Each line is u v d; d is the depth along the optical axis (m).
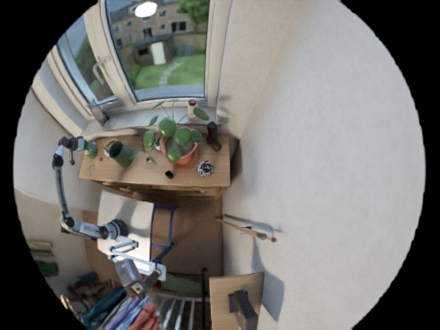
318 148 0.202
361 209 0.097
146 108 0.636
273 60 0.309
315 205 0.204
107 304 0.240
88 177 0.564
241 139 0.798
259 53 0.292
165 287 1.033
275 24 0.174
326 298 0.086
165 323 0.503
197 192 1.145
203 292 0.937
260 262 0.413
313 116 0.206
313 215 0.206
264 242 0.412
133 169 0.625
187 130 0.408
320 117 0.187
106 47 0.200
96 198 0.881
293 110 0.274
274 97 0.362
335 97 0.137
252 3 0.116
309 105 0.212
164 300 0.922
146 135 0.358
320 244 0.167
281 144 0.346
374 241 0.055
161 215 1.433
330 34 0.069
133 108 0.613
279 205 0.347
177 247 1.330
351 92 0.098
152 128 0.680
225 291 0.324
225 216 1.369
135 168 0.628
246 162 0.692
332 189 0.165
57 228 0.543
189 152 0.561
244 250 0.630
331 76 0.128
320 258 0.154
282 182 0.340
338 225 0.137
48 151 0.278
